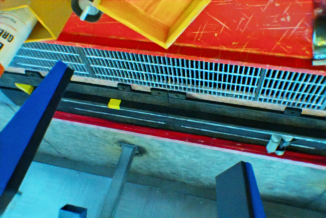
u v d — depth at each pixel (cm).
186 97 213.8
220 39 55.7
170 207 392.8
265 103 196.5
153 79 204.0
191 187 399.0
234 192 8.4
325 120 191.4
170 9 50.9
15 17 50.1
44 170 440.7
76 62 211.1
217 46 57.5
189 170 349.9
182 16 49.6
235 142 244.2
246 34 53.1
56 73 6.3
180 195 399.9
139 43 61.0
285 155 233.8
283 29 50.2
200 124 237.2
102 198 408.9
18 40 50.2
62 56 208.7
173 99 214.1
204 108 214.4
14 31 49.5
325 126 196.7
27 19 51.7
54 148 408.3
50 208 409.1
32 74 234.2
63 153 419.0
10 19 49.6
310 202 344.5
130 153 323.4
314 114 193.8
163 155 327.6
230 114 212.8
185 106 218.5
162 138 255.1
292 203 362.7
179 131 257.3
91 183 422.2
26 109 5.3
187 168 345.5
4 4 50.0
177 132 254.7
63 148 397.8
